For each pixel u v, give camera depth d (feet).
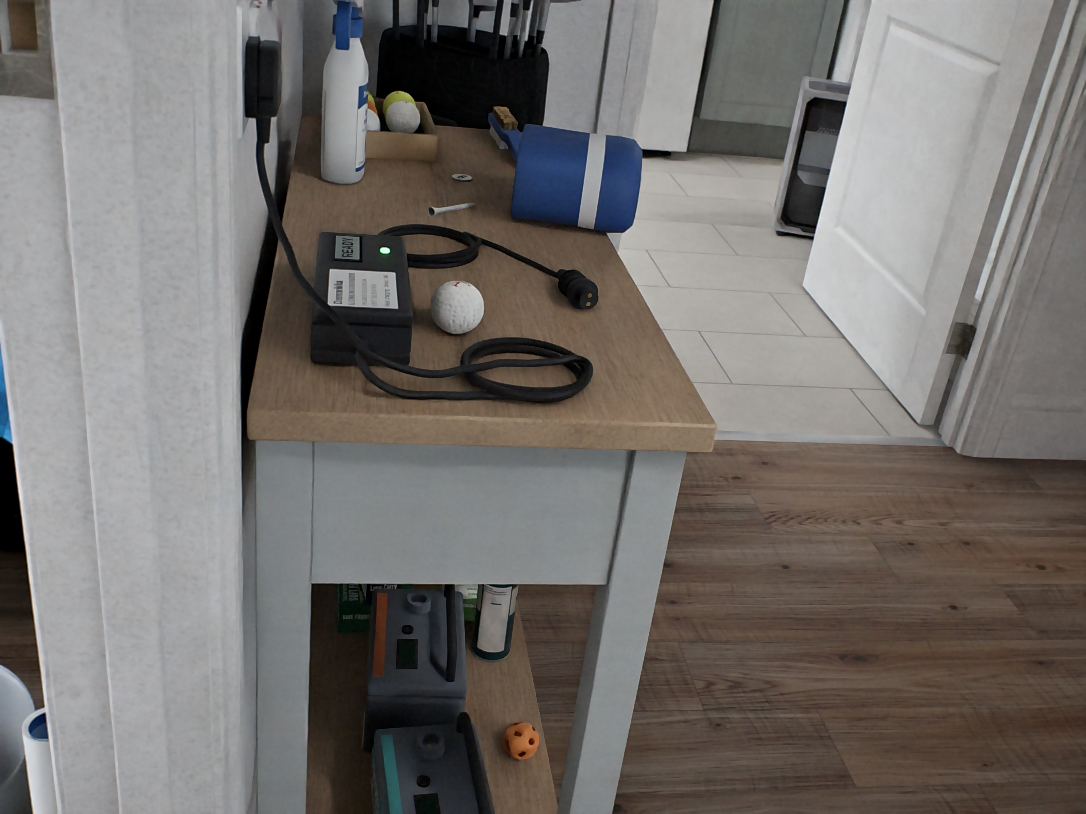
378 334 2.591
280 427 2.422
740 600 6.086
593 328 3.007
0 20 1.730
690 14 13.460
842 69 14.140
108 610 2.232
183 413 2.091
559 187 3.589
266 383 2.509
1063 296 7.444
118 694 2.338
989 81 7.531
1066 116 6.887
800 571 6.402
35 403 2.038
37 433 2.067
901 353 8.560
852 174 9.695
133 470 2.089
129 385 2.005
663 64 13.704
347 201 3.719
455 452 2.593
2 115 1.790
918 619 6.122
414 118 4.376
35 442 2.075
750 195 13.346
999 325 7.510
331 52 3.716
